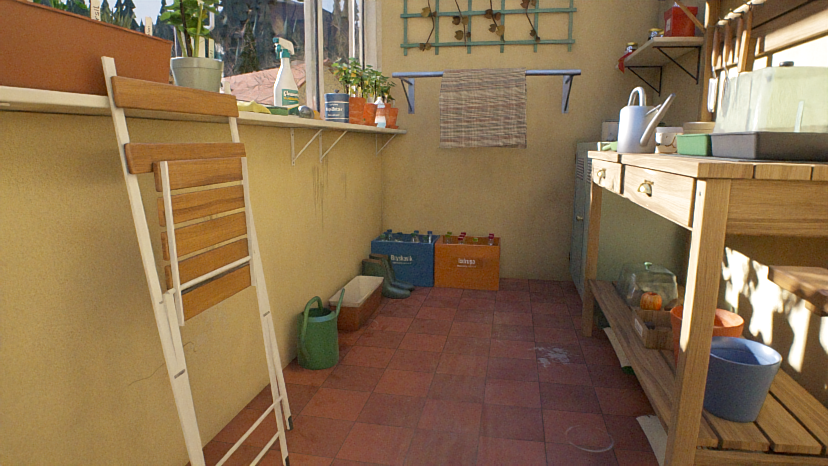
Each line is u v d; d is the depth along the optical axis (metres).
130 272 1.148
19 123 0.857
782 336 1.452
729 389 1.070
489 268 3.040
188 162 0.991
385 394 1.788
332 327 1.990
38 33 0.730
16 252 0.863
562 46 3.025
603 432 1.543
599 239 2.334
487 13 3.039
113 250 1.094
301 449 1.456
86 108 0.843
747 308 1.687
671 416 1.023
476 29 3.104
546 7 3.002
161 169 0.909
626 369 1.789
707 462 1.000
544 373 1.954
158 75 1.006
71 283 0.985
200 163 1.030
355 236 2.856
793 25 1.394
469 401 1.741
